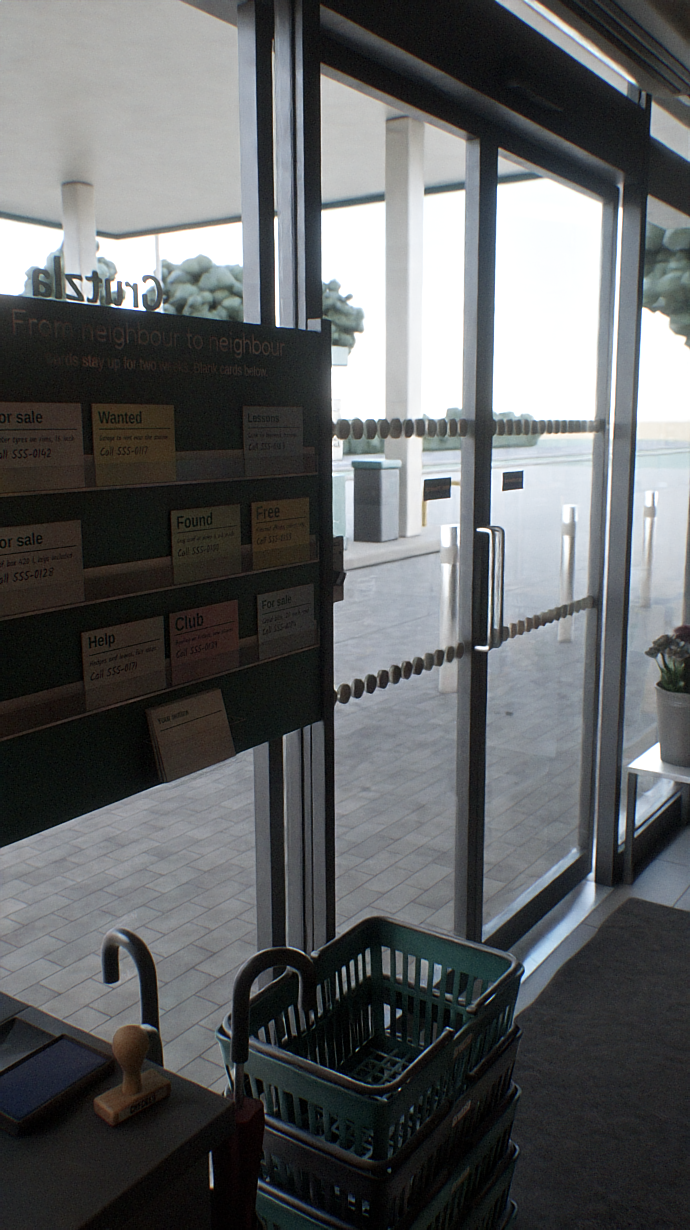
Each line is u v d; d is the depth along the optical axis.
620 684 3.299
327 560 1.766
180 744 1.482
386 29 1.895
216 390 1.508
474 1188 1.606
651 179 3.256
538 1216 1.993
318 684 1.794
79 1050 0.971
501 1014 1.696
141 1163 0.842
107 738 1.398
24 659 1.271
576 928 3.149
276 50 1.734
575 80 2.584
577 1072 2.441
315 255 1.786
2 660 1.245
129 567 1.396
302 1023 2.029
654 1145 2.193
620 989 2.798
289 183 1.759
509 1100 1.656
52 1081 0.925
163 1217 0.872
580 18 2.334
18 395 1.226
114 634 1.381
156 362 1.405
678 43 2.501
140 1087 0.906
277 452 1.628
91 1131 0.881
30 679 1.282
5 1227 0.776
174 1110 0.907
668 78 2.756
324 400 1.714
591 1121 2.269
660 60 2.616
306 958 1.290
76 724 1.350
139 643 1.421
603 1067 2.460
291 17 1.702
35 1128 0.885
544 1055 2.507
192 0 1.744
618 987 2.808
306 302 1.778
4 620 1.241
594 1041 2.563
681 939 3.067
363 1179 1.355
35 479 1.251
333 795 1.852
